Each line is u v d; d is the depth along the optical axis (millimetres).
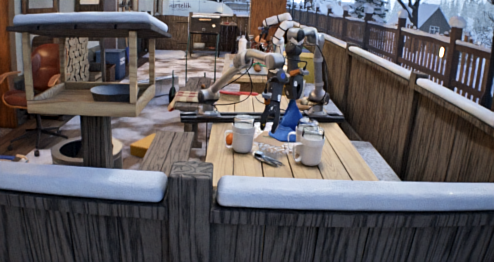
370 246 880
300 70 1839
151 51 1138
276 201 819
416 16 12893
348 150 1877
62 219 872
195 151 3812
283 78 1730
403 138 2501
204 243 855
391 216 822
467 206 819
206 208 827
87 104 961
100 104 960
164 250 891
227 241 879
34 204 830
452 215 822
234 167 1634
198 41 10268
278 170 1624
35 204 830
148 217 831
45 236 890
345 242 877
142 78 6965
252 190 824
